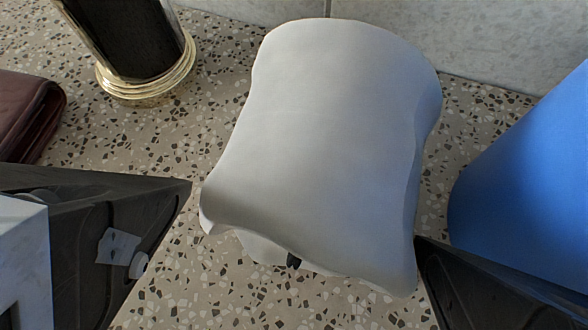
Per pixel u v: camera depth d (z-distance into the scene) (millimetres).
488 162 115
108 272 59
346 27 94
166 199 81
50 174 62
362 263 73
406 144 89
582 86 76
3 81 163
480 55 161
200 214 100
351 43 93
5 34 210
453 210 135
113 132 172
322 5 172
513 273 76
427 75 99
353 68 92
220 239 144
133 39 145
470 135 159
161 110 177
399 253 78
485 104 166
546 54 147
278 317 130
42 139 166
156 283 138
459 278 78
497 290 65
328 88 90
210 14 207
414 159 89
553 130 82
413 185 91
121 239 59
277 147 85
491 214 106
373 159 84
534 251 90
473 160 143
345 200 76
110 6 128
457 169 152
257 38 195
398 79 95
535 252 90
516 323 59
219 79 183
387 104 92
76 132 174
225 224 89
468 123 162
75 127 175
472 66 168
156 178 90
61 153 169
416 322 126
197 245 144
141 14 139
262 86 103
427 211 144
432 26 157
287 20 190
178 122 173
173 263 141
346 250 72
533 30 140
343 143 83
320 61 95
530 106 164
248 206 80
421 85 99
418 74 98
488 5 139
